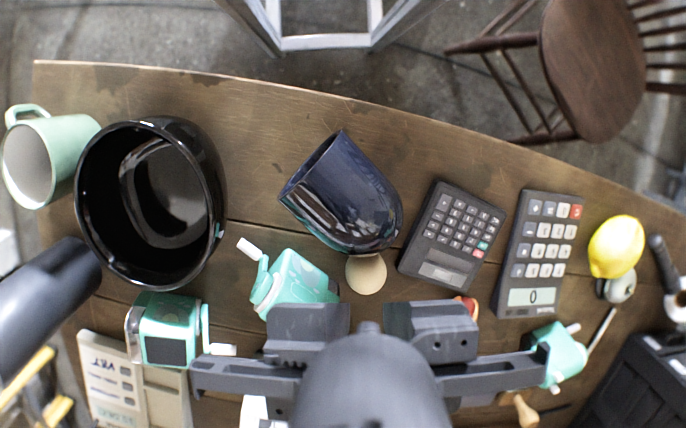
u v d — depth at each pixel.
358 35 0.836
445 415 0.084
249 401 0.302
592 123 0.658
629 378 0.439
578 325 0.420
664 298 0.457
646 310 0.457
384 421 0.068
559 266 0.368
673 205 1.040
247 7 0.407
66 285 0.268
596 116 0.655
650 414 0.365
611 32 0.587
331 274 0.363
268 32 0.596
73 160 0.235
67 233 0.320
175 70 0.279
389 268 0.366
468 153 0.330
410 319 0.140
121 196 0.298
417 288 0.378
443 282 0.361
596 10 0.568
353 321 0.386
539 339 0.398
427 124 0.317
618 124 0.659
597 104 0.646
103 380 0.360
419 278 0.357
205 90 0.289
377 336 0.116
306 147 0.315
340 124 0.311
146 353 0.274
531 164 0.339
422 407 0.078
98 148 0.226
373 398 0.078
